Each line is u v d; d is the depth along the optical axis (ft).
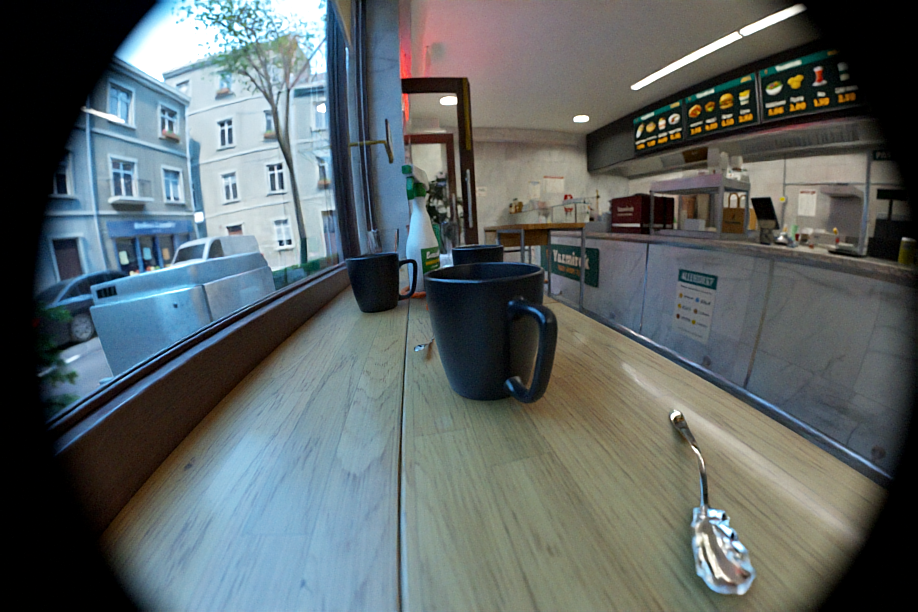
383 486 0.483
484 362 0.679
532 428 0.627
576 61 8.012
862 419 2.146
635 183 17.100
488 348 0.662
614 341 1.059
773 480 0.373
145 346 2.774
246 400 0.758
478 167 15.572
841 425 2.424
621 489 0.441
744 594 0.226
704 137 8.682
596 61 7.892
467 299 0.623
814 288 2.815
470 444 0.590
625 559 0.321
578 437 0.584
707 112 8.104
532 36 6.730
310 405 0.743
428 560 0.349
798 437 0.446
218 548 0.318
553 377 0.839
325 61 2.226
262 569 0.304
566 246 9.935
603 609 0.263
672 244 5.454
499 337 0.653
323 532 0.382
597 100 11.107
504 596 0.296
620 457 0.513
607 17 5.565
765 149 8.274
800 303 3.046
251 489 0.448
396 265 1.660
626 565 0.312
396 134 4.781
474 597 0.296
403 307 1.734
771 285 3.487
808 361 2.959
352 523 0.404
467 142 6.465
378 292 1.602
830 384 2.624
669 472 0.455
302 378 0.898
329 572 0.319
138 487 0.384
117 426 0.372
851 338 2.340
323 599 0.280
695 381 0.733
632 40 6.426
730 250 4.143
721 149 10.135
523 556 0.349
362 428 0.649
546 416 0.665
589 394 0.737
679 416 0.595
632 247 6.729
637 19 5.439
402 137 4.820
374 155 4.807
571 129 15.347
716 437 0.513
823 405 2.710
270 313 1.165
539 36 6.717
